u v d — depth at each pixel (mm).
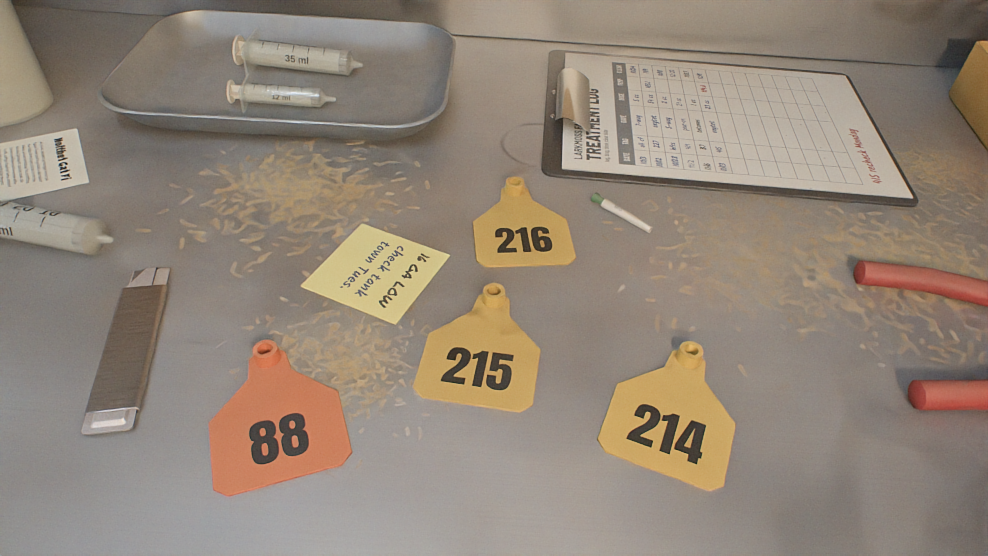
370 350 452
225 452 392
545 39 774
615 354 460
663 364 456
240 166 585
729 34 762
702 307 495
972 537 380
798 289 513
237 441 397
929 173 628
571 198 577
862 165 625
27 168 567
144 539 357
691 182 596
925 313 502
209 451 394
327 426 407
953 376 461
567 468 398
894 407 440
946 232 570
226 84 668
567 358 455
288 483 383
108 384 416
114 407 404
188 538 358
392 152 611
